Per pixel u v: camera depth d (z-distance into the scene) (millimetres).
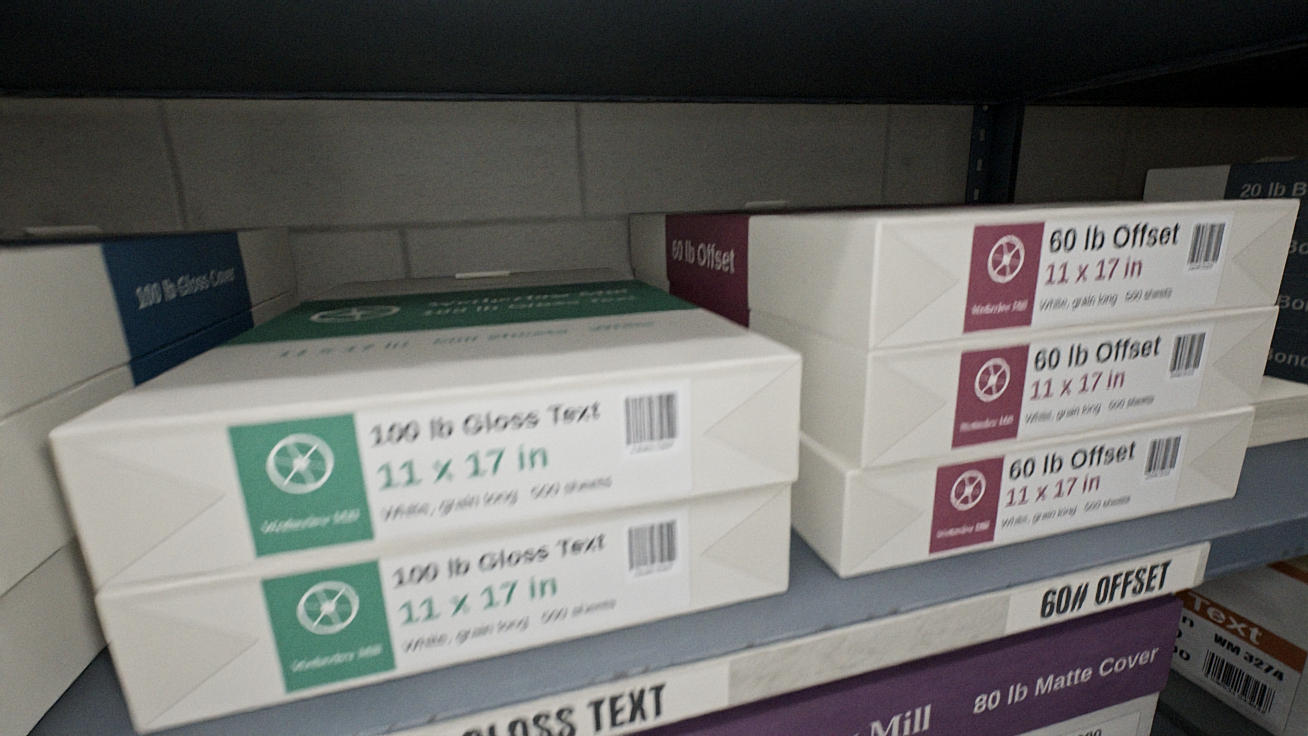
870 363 283
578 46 449
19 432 235
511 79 556
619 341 303
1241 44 518
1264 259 343
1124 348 326
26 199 569
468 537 250
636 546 273
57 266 266
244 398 230
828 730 406
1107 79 639
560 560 264
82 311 279
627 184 714
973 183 815
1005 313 299
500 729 242
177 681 232
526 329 341
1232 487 376
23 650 235
